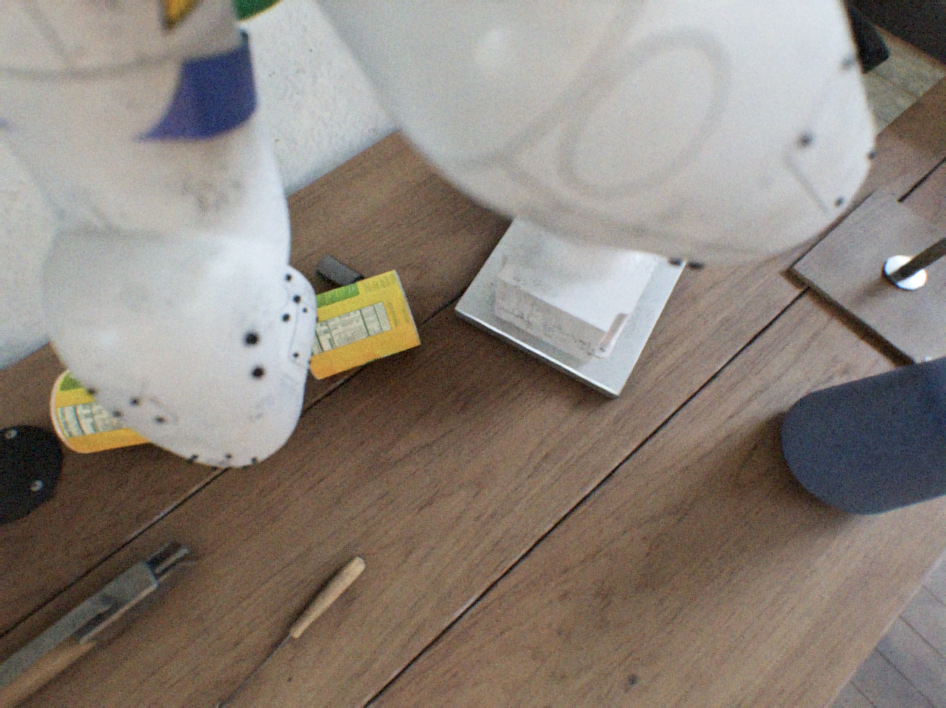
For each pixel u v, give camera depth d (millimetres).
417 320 513
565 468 455
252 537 434
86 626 379
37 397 485
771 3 87
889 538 430
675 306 517
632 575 420
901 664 1129
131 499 447
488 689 390
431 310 518
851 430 373
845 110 138
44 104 128
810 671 393
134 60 126
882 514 437
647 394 481
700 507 441
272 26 450
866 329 502
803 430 420
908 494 362
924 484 344
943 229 551
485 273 514
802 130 124
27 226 436
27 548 433
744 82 94
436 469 455
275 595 417
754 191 136
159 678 395
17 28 112
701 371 490
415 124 100
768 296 521
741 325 508
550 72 79
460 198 573
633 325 490
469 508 442
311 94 526
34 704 389
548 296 419
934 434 316
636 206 115
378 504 444
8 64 119
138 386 179
